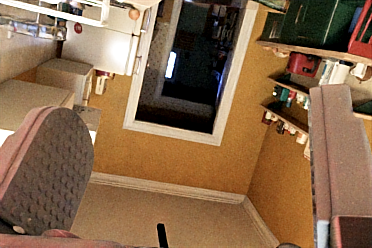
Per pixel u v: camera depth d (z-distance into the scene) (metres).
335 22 2.726
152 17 3.828
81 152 0.153
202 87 10.622
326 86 0.105
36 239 0.064
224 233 3.768
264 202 4.113
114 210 3.695
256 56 4.135
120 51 3.081
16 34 1.783
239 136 4.390
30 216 0.124
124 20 3.014
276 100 4.064
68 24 2.961
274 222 3.810
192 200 4.353
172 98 6.203
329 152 0.089
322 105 0.100
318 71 3.503
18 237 0.065
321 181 0.086
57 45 3.037
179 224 3.729
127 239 3.256
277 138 4.092
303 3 3.176
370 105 2.675
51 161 0.135
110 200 3.878
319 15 2.891
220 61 10.081
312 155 0.099
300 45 3.087
